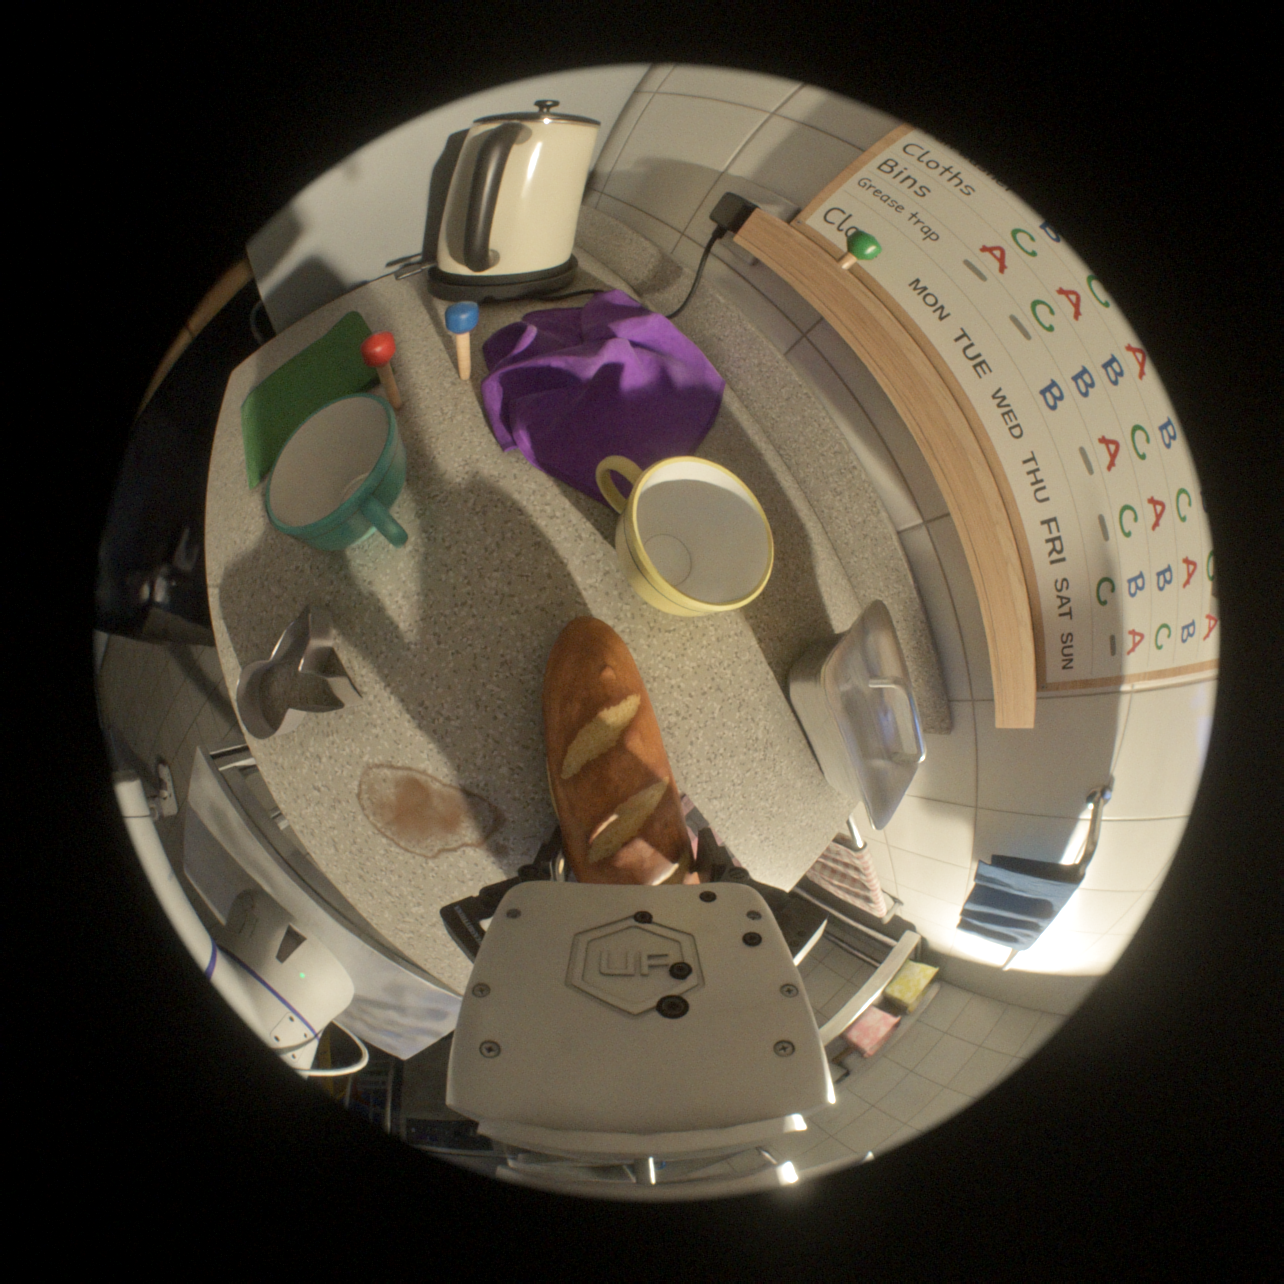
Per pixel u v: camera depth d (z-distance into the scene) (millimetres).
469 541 171
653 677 206
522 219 102
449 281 145
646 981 53
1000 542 123
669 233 173
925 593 240
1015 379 70
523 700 174
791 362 217
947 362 107
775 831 230
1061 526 91
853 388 191
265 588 105
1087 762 95
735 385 266
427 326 158
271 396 85
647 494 182
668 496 194
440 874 136
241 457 81
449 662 160
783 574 260
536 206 92
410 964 158
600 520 204
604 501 204
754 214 90
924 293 80
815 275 109
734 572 200
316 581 126
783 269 119
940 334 96
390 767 137
